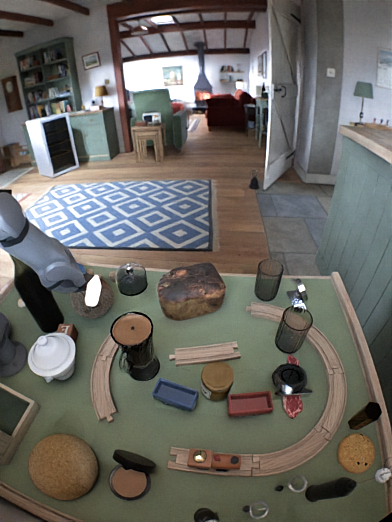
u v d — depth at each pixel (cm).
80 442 34.0
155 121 331.9
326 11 166.2
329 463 28.4
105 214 234.5
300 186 257.1
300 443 32.6
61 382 48.2
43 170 355.6
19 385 46.8
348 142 94.9
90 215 235.4
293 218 202.9
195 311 60.8
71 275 47.1
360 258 86.4
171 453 34.7
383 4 141.5
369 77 188.2
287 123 256.0
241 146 407.8
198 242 184.8
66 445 32.0
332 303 59.8
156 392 43.3
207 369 43.1
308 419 36.7
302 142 268.5
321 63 195.9
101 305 59.4
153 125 335.2
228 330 57.8
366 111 207.2
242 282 71.2
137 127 338.6
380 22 153.6
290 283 68.4
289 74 226.7
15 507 23.5
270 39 176.4
